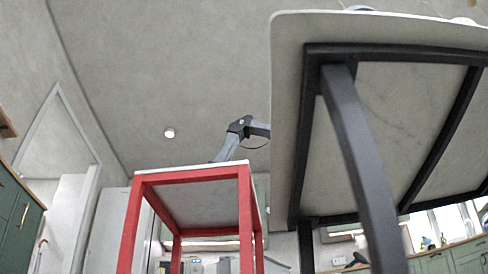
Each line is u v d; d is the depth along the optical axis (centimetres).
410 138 87.5
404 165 98.2
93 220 284.9
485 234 220.1
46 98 219.0
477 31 56.8
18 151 178.8
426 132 85.4
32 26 193.1
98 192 304.5
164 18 232.3
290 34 62.6
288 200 111.9
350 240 307.2
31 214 128.4
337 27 60.9
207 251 316.1
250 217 82.0
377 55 61.1
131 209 89.8
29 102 195.9
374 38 62.3
